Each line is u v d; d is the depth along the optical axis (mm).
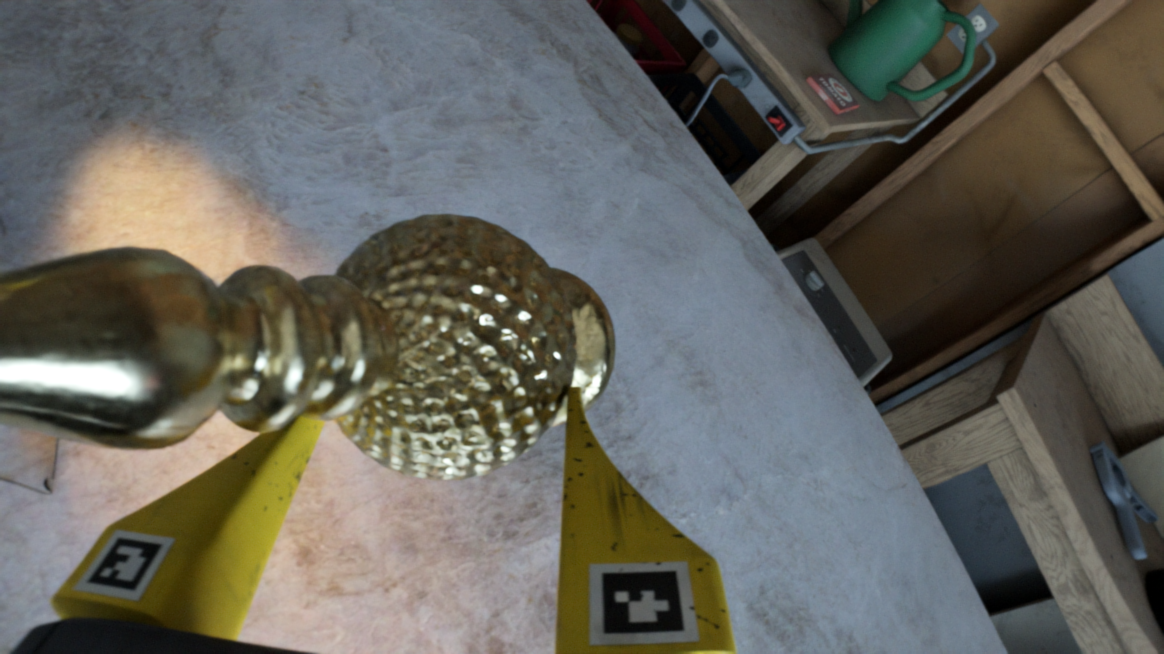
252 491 139
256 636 387
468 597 482
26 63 475
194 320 91
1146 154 1027
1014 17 1131
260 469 144
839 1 1330
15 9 494
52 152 454
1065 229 1209
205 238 506
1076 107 1044
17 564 322
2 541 323
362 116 660
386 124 672
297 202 571
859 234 1625
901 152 1462
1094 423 1016
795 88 985
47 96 472
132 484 388
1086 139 1109
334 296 134
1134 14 967
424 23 789
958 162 1360
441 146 696
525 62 849
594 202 775
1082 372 1079
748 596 611
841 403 833
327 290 135
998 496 1423
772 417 751
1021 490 899
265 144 581
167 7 591
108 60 523
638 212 807
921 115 1292
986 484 1442
